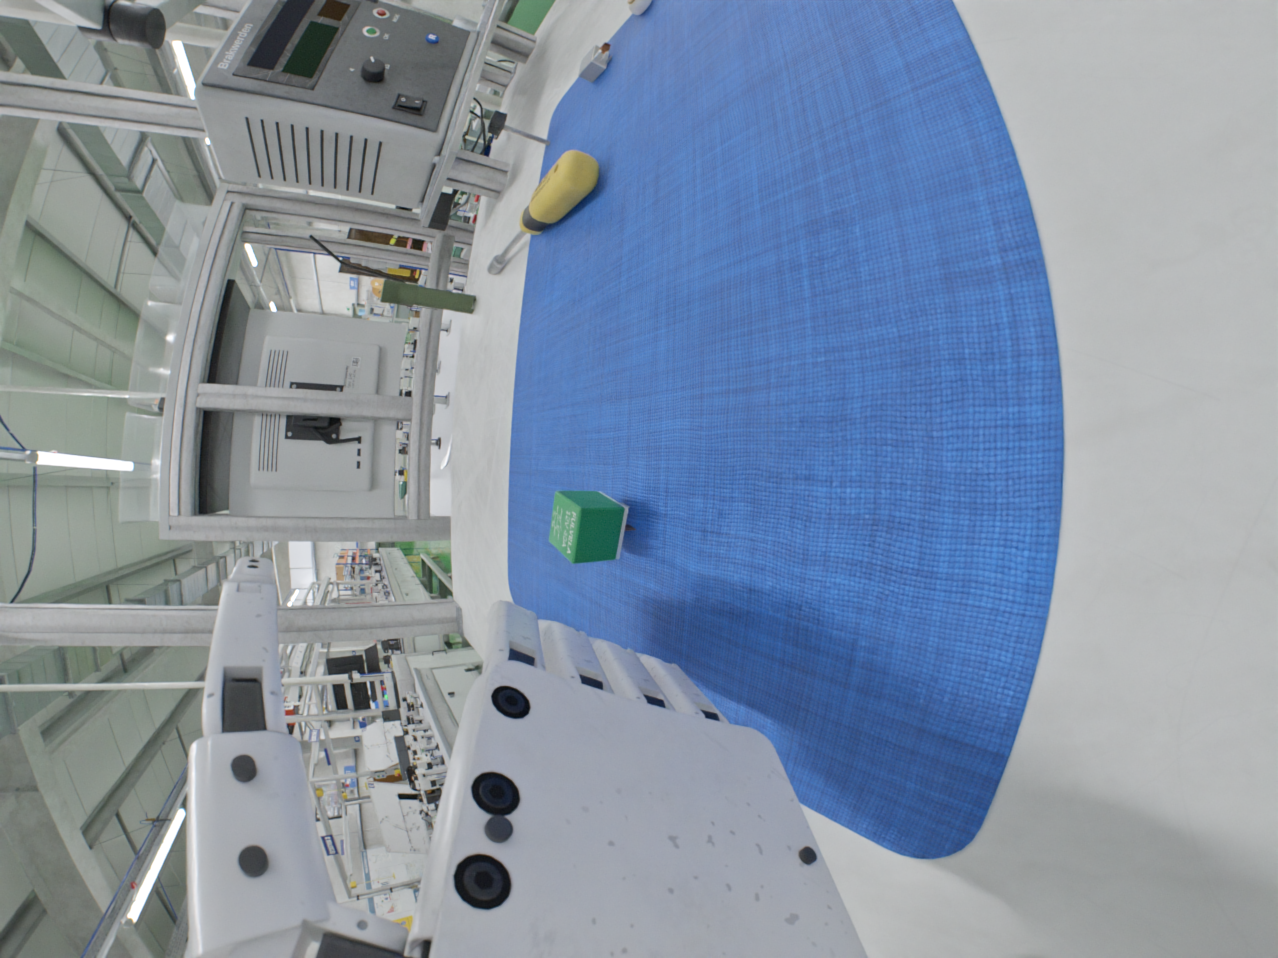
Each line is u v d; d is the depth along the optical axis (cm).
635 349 20.7
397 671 225.6
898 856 8.3
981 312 8.2
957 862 6.9
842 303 11.7
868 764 9.9
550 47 39.8
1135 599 5.1
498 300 41.5
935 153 8.4
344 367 68.3
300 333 64.7
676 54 18.2
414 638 277.5
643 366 20.1
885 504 10.6
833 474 12.1
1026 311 7.2
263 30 21.5
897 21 8.2
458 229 74.3
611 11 26.0
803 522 12.9
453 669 217.6
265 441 59.1
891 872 8.3
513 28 44.6
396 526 67.0
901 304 10.1
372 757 386.2
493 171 44.3
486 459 41.0
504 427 36.7
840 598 11.6
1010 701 7.0
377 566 486.5
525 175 39.1
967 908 6.2
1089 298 5.9
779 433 13.8
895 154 9.5
